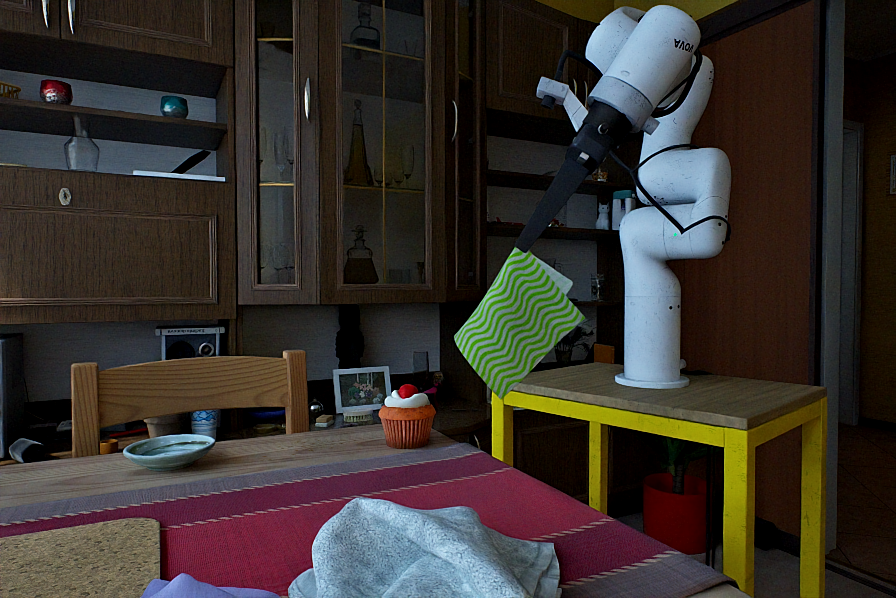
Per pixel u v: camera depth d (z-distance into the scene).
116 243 1.658
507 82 2.248
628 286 1.040
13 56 1.711
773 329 2.162
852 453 3.357
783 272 2.125
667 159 1.034
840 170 2.106
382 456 0.709
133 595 0.386
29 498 0.576
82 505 0.552
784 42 2.111
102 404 0.822
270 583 0.409
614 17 0.757
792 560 2.052
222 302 1.791
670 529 2.103
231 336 1.823
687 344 2.504
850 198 4.025
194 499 0.569
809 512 1.005
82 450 0.798
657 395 0.933
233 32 1.810
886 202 3.885
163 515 0.530
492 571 0.340
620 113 0.692
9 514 0.531
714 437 0.802
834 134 2.058
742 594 0.396
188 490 0.592
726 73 2.321
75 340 1.918
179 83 1.939
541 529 0.498
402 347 2.455
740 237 2.276
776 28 2.137
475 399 2.266
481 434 1.958
